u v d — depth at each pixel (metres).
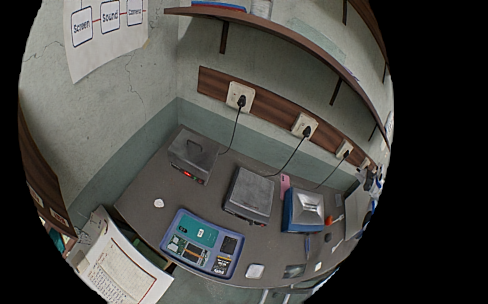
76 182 0.184
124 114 0.377
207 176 0.448
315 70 0.311
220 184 0.519
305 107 0.392
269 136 0.540
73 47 0.130
